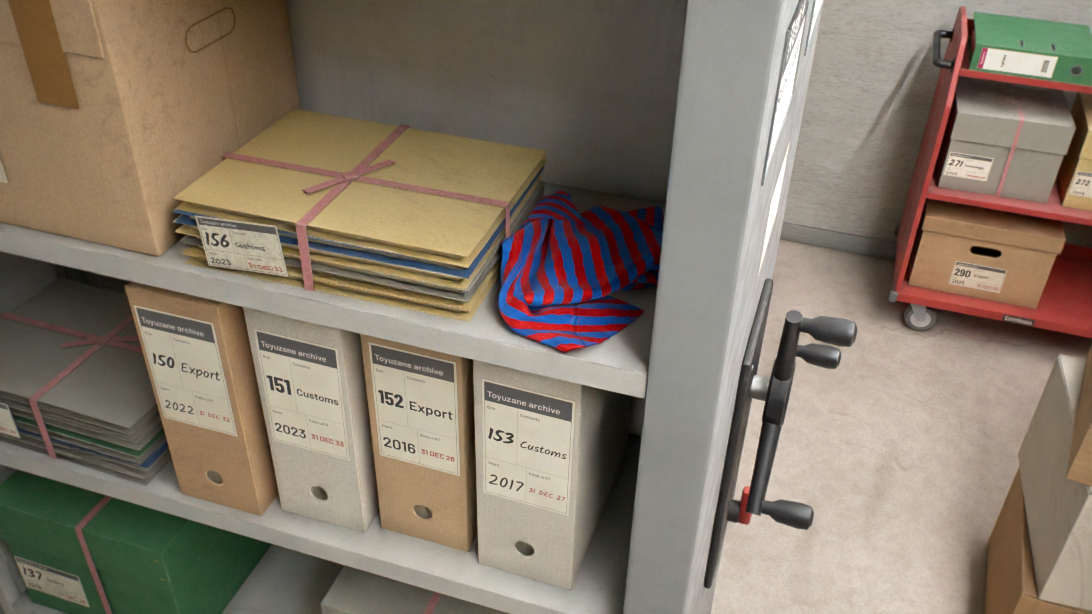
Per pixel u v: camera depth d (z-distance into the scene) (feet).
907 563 7.744
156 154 3.317
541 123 3.857
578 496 3.588
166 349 3.706
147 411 4.130
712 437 3.035
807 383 9.556
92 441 4.209
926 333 10.294
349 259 3.231
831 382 9.579
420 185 3.403
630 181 3.873
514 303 3.122
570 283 3.293
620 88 3.671
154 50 3.205
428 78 3.905
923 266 9.969
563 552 3.732
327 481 3.945
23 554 4.953
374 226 3.167
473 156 3.598
